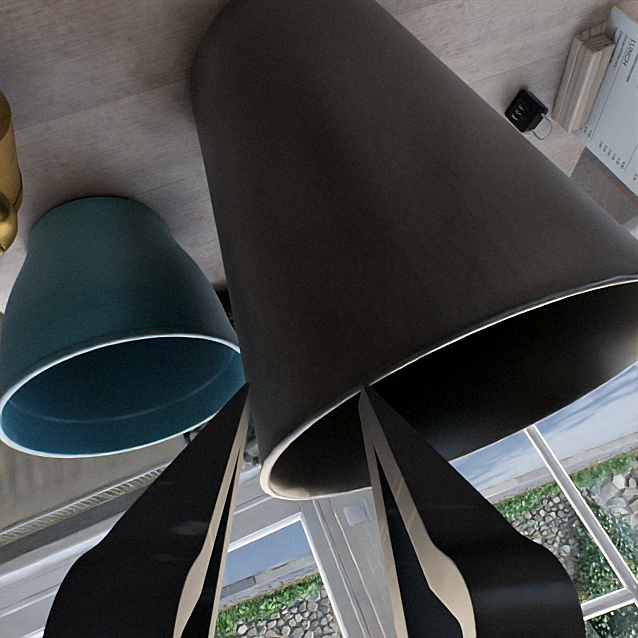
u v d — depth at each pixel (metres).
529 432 0.948
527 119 0.499
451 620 0.116
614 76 0.479
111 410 0.444
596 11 0.459
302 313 0.178
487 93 0.490
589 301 0.326
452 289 0.158
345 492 0.286
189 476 0.109
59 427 0.405
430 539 0.098
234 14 0.313
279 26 0.282
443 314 0.153
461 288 0.157
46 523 1.060
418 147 0.203
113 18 0.309
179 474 0.109
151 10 0.314
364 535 1.047
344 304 0.168
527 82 0.499
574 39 0.472
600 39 0.463
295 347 0.175
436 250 0.168
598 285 0.159
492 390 0.372
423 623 0.115
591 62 0.466
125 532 0.094
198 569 0.090
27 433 0.372
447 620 0.116
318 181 0.203
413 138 0.207
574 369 0.349
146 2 0.309
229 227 0.244
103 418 0.437
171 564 0.084
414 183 0.189
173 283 0.354
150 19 0.318
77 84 0.332
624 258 0.180
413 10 0.385
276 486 0.218
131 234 0.375
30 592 1.047
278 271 0.195
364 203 0.188
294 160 0.217
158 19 0.320
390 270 0.168
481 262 0.163
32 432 0.378
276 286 0.194
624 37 0.448
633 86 0.463
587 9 0.453
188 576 0.082
